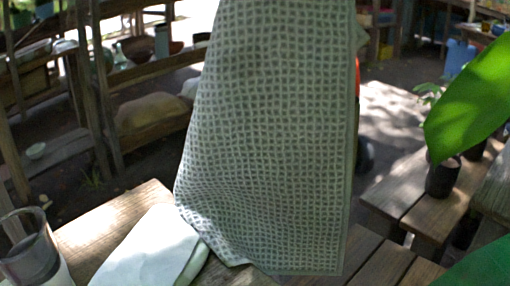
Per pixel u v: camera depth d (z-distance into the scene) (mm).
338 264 440
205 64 309
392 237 1178
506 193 855
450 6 3899
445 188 1081
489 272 364
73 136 1696
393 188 1153
